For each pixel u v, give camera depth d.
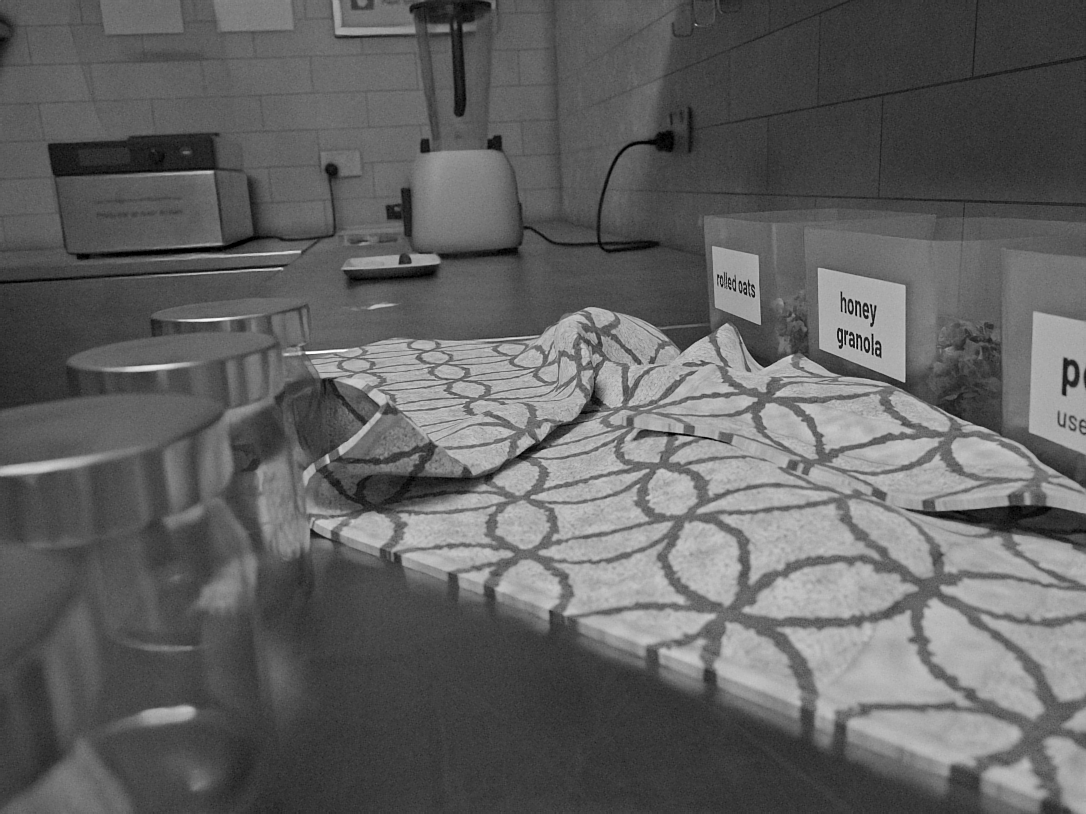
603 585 0.314
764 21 1.201
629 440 0.446
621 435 0.457
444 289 1.228
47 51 2.576
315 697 0.262
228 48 2.635
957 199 0.813
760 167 1.252
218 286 2.112
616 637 0.281
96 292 2.080
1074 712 0.231
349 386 0.406
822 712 0.236
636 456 0.422
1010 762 0.213
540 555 0.341
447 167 1.696
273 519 0.404
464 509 0.393
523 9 2.717
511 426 0.473
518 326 0.894
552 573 0.325
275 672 0.276
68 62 2.589
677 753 0.229
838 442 0.417
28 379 2.104
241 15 2.615
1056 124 0.684
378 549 0.357
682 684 0.259
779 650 0.264
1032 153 0.713
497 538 0.359
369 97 2.716
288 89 2.681
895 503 0.362
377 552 0.358
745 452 0.398
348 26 2.654
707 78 1.436
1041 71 0.696
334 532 0.375
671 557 0.320
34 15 2.551
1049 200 0.698
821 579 0.286
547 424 0.478
